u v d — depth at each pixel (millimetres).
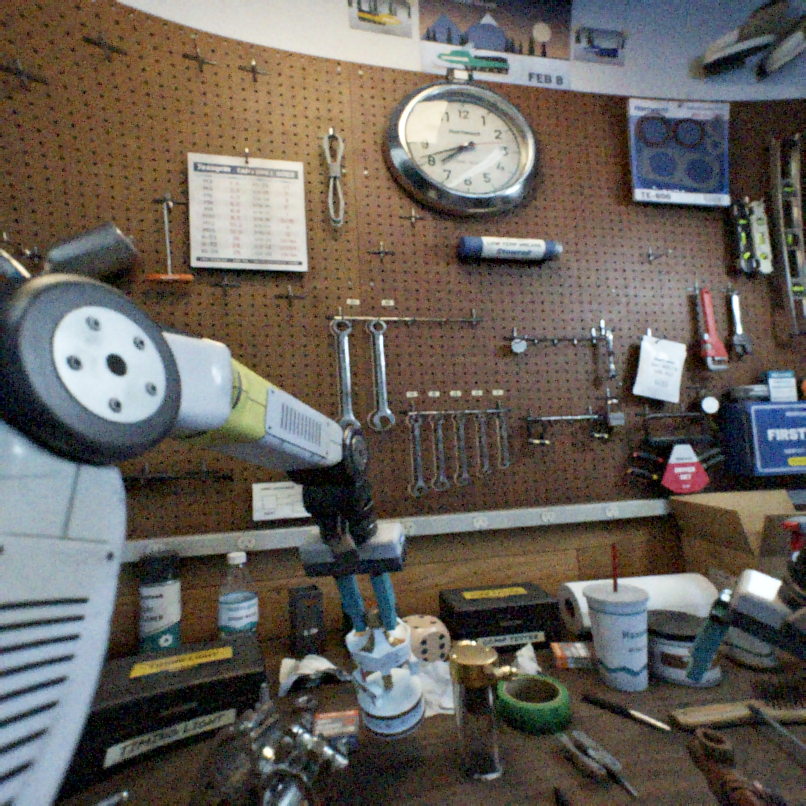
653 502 1271
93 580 212
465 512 1187
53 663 192
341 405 1141
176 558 961
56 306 217
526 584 1085
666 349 1315
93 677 205
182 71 1127
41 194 1042
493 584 1187
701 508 1122
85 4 1100
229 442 395
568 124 1343
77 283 232
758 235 1407
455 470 1189
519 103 1315
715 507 1077
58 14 1087
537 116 1330
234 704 754
